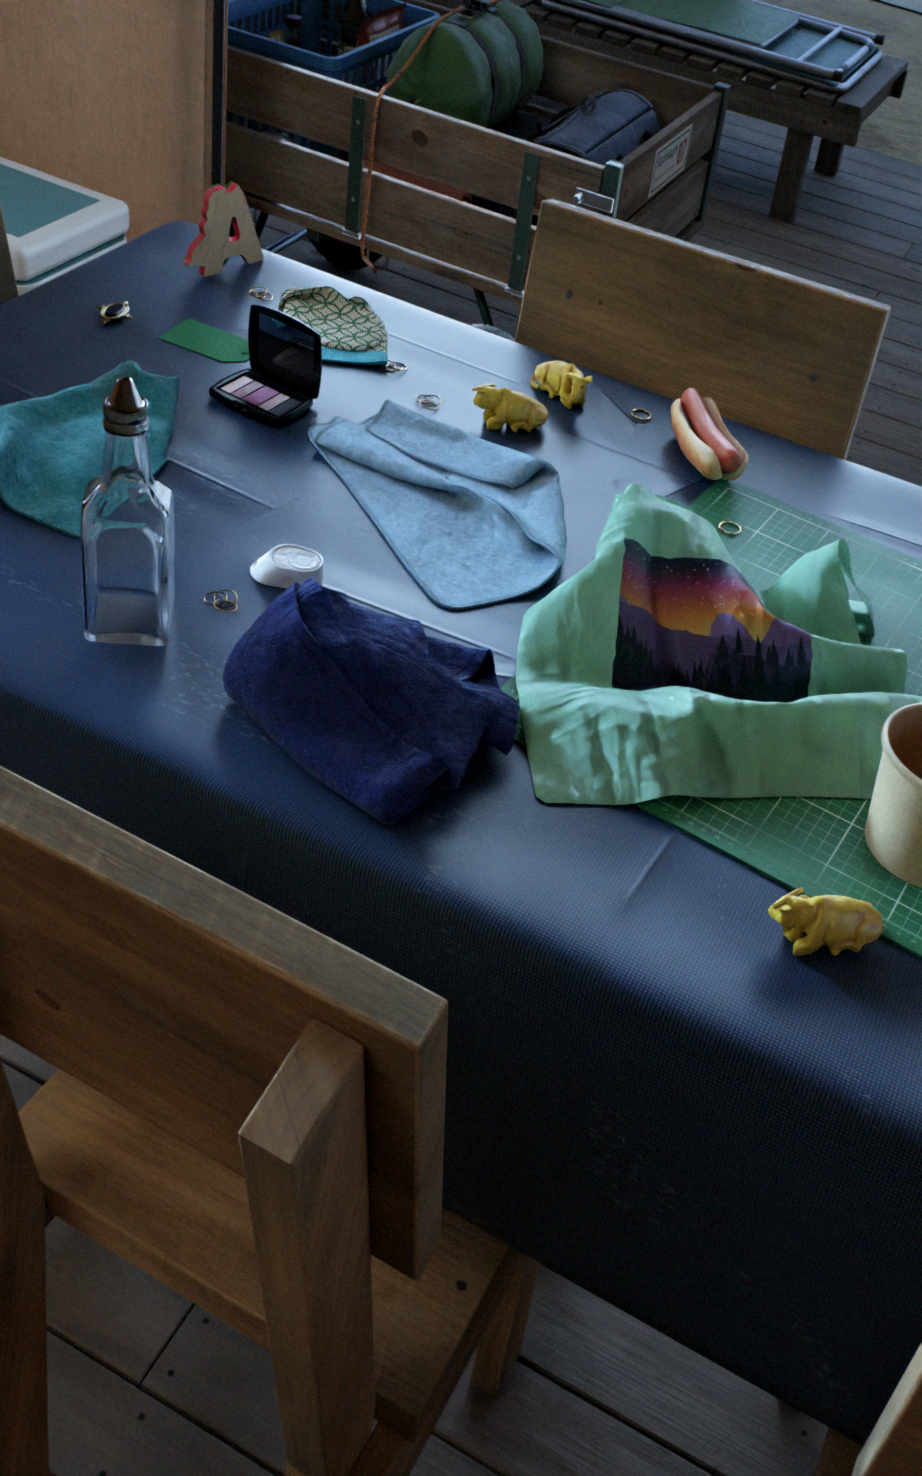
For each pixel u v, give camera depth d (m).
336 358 1.457
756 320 1.519
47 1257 1.589
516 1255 1.197
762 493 1.369
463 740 1.000
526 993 0.917
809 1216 0.892
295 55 2.932
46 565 1.136
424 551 1.220
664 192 2.965
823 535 1.325
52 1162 1.123
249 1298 1.061
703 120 3.010
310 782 0.986
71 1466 1.431
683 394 1.428
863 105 4.057
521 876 0.945
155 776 0.985
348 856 0.940
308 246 3.712
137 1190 1.114
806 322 1.500
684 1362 1.594
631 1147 0.936
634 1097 0.915
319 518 1.240
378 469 1.301
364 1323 0.911
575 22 4.323
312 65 2.925
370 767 0.969
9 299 1.581
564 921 0.919
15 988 0.906
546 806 1.003
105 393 1.315
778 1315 0.944
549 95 3.250
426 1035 0.712
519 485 1.313
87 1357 1.513
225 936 0.743
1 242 1.557
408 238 2.860
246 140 2.925
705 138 3.065
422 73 2.870
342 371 1.447
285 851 0.960
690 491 1.360
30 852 0.785
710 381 1.556
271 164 2.924
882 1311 0.901
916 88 5.590
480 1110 0.987
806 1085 0.852
